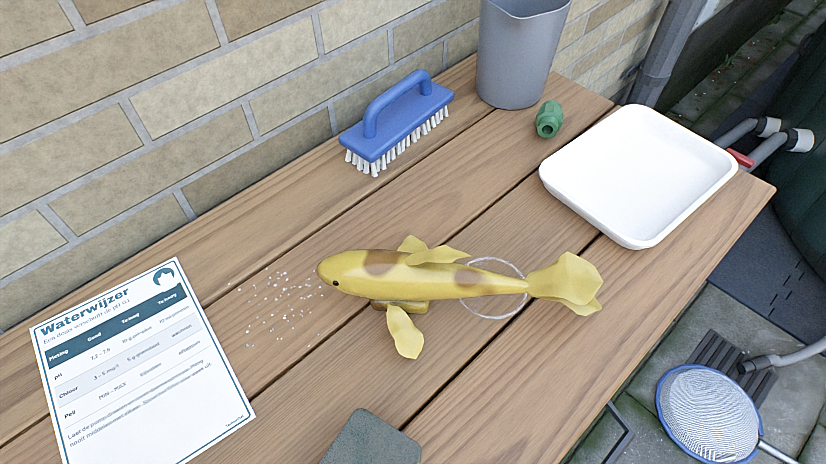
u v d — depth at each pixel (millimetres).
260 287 507
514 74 625
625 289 503
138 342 470
